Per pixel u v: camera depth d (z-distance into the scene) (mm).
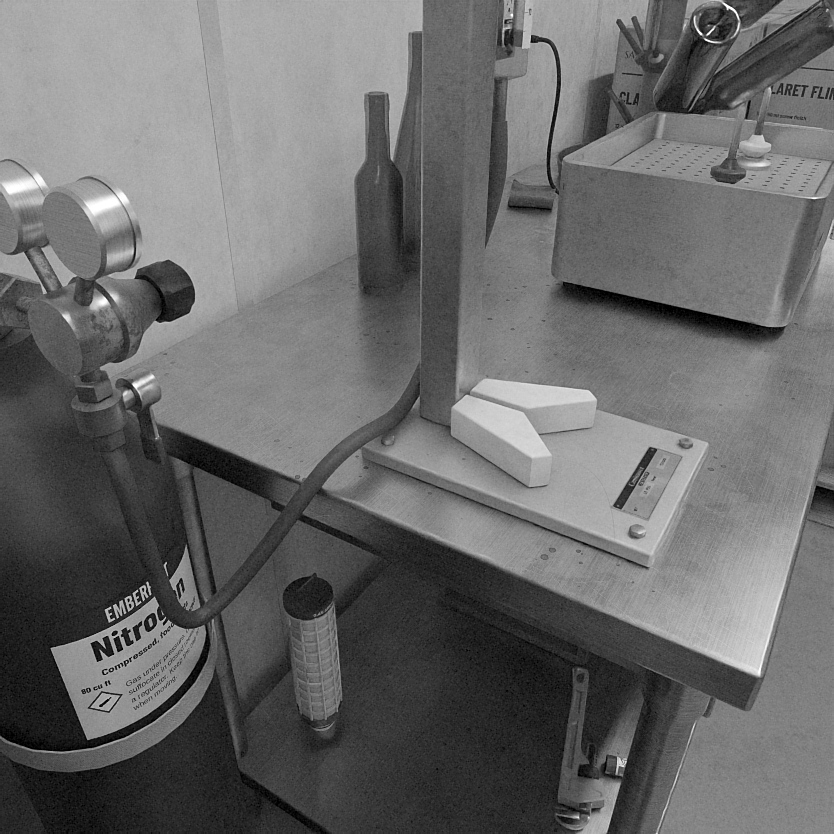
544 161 1557
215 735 746
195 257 866
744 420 704
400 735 1127
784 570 534
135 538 519
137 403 490
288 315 900
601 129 1926
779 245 799
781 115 1866
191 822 742
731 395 744
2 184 398
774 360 808
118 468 486
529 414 642
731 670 467
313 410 716
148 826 703
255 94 871
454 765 1085
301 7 893
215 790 765
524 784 1061
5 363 506
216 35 797
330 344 835
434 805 1034
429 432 660
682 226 845
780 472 635
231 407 720
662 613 499
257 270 963
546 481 592
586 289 973
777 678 1454
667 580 525
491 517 583
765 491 612
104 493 540
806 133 1067
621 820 652
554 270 962
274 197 950
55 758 610
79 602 542
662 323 886
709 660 473
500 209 1268
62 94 671
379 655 1255
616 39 1831
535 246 1112
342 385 757
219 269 904
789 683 1444
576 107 1735
